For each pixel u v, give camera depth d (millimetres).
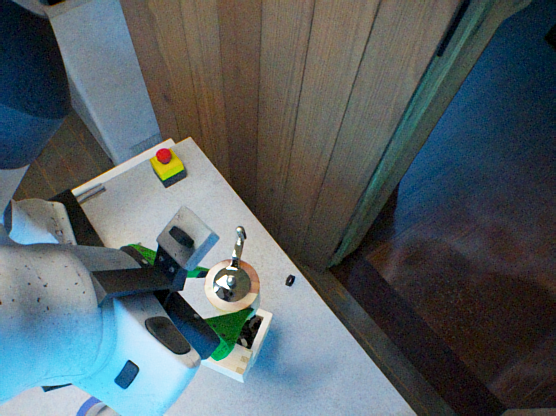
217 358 291
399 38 638
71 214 845
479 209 1702
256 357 717
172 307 267
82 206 884
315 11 691
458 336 1489
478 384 1419
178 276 256
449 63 695
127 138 1577
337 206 1131
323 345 747
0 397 147
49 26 139
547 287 1557
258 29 800
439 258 1617
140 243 823
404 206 1718
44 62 134
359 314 1533
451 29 611
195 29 913
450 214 1697
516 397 1399
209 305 784
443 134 1867
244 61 897
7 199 176
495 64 2036
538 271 1584
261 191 1343
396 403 703
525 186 1742
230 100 1045
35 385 172
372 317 1526
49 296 159
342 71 755
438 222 1683
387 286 1574
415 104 767
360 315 1531
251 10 773
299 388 717
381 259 1622
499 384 1418
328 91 815
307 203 1219
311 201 1196
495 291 1555
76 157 1871
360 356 737
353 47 701
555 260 1601
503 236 1649
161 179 870
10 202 621
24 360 146
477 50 738
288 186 1209
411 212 1706
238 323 337
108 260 202
